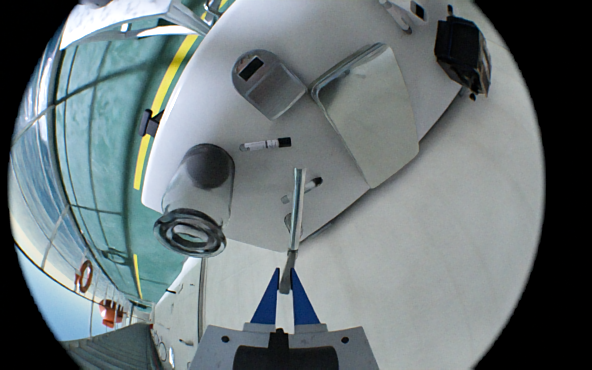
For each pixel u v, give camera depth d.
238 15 0.136
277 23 0.152
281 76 0.194
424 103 0.242
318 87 0.181
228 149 0.273
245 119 0.244
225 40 0.159
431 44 0.144
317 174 0.338
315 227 0.472
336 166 0.331
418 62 0.181
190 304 1.090
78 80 0.322
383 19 0.135
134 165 0.854
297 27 0.157
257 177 0.322
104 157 0.744
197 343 0.716
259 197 0.358
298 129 0.267
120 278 2.595
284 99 0.216
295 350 0.070
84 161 0.692
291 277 0.185
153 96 0.625
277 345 0.075
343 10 0.135
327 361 0.056
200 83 0.194
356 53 0.171
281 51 0.181
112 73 0.442
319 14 0.143
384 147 0.251
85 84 0.377
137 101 0.611
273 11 0.138
